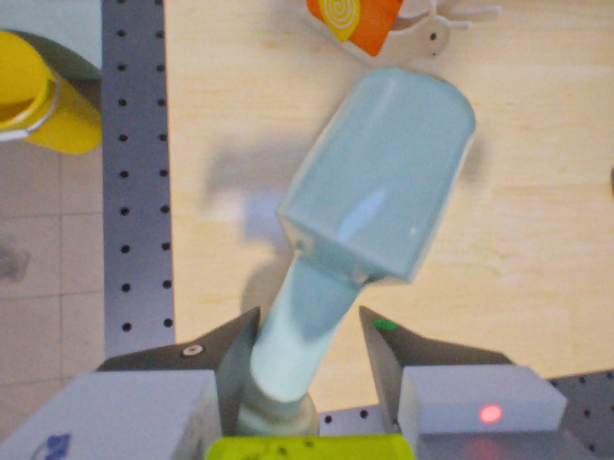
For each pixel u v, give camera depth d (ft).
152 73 0.533
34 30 2.368
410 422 0.210
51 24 2.322
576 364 0.594
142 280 0.499
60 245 2.881
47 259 2.849
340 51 0.585
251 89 0.553
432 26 0.457
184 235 0.513
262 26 0.568
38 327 2.786
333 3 0.510
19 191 2.869
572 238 0.619
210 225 0.521
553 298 0.600
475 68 0.624
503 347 0.576
